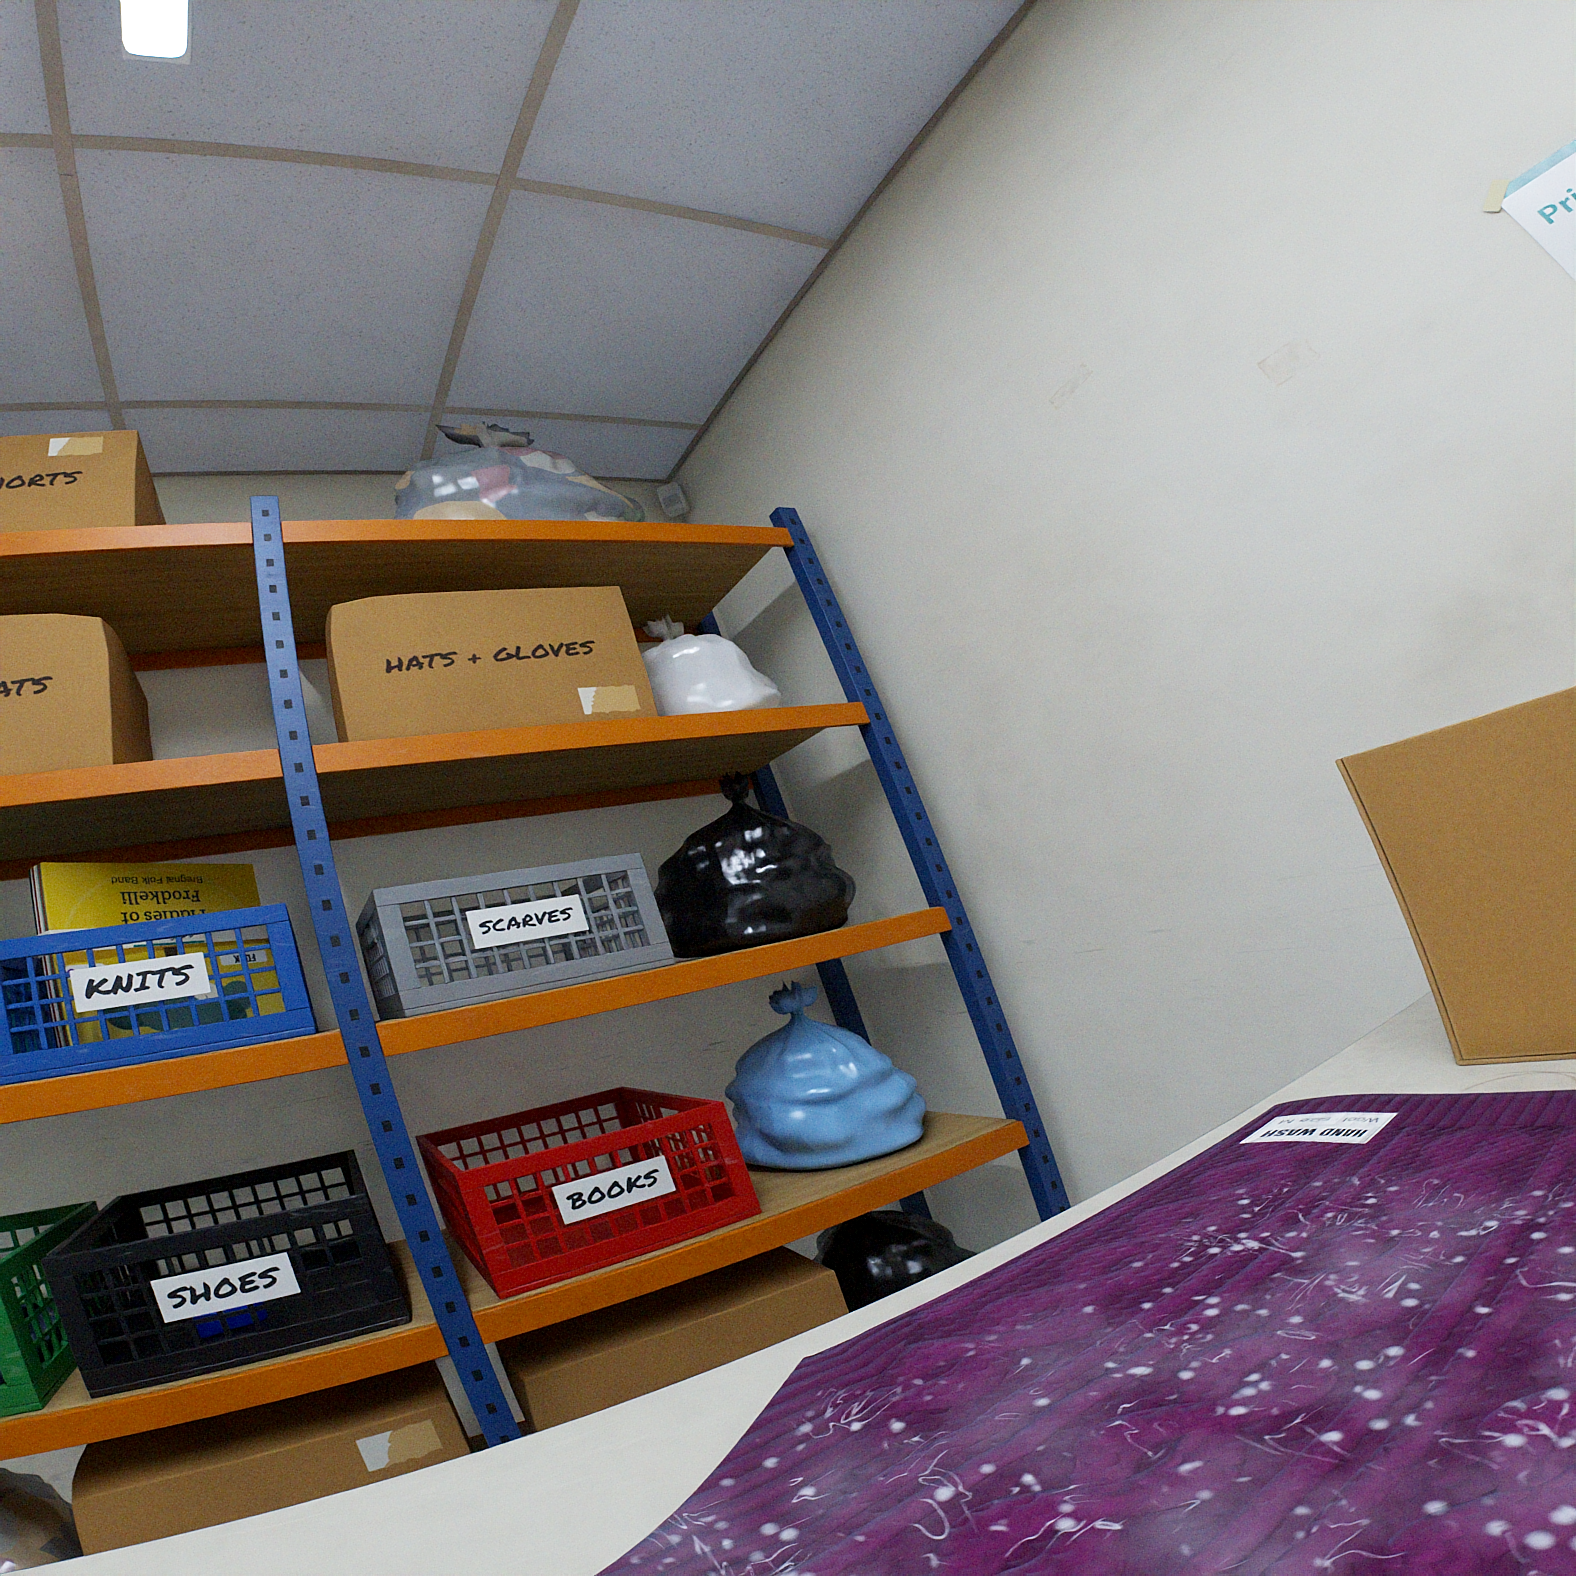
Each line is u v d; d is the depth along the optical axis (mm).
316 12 716
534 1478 210
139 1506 649
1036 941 1289
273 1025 919
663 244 1263
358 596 1393
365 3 721
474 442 1533
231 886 1161
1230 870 981
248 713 1457
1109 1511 139
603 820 1662
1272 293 768
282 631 1073
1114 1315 228
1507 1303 166
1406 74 562
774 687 1525
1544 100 481
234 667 1475
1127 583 1036
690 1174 1225
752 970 1161
